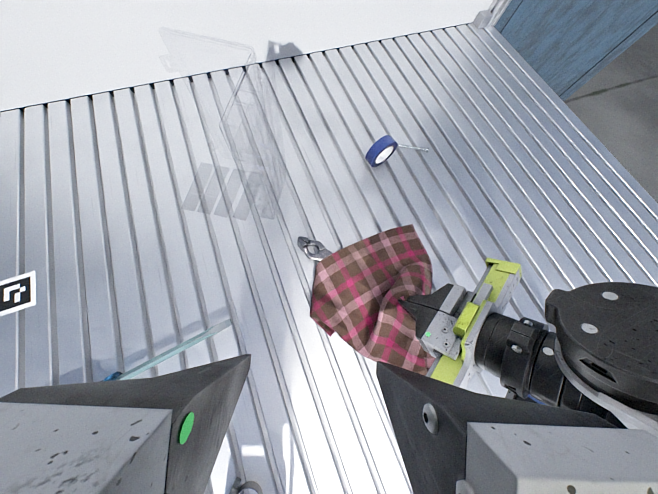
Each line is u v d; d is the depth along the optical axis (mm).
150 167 419
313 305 344
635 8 921
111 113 453
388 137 407
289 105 493
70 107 465
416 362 310
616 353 118
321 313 335
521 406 56
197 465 55
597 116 1659
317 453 299
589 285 147
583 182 481
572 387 160
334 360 347
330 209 417
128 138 436
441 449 52
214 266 369
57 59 401
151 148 433
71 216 379
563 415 53
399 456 314
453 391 65
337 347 342
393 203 431
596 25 928
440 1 557
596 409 151
